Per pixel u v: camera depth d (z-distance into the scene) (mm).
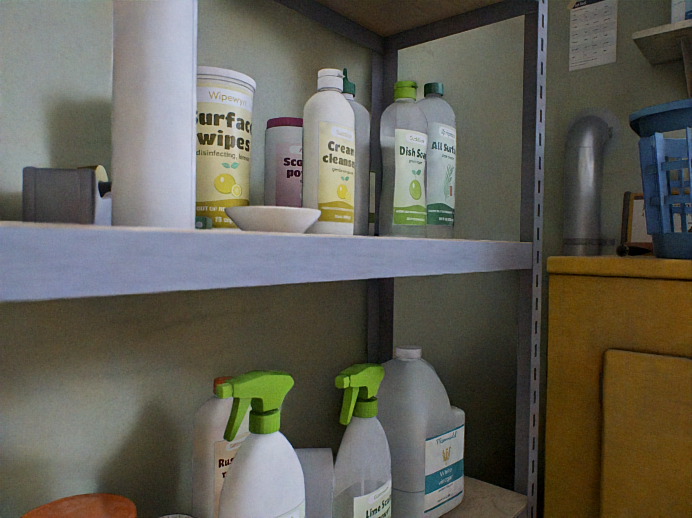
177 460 738
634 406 835
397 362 831
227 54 787
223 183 599
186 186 429
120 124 411
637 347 864
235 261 385
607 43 1603
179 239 349
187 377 747
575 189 1538
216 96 591
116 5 413
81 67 626
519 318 879
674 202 876
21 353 584
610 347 890
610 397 858
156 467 713
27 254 279
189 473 753
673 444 800
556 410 950
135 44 405
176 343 732
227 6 785
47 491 608
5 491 575
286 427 898
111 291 315
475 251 679
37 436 599
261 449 555
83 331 635
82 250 301
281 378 577
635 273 855
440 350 1293
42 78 594
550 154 1720
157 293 709
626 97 1572
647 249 1178
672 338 831
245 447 558
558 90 1702
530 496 841
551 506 956
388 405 782
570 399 934
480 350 1462
